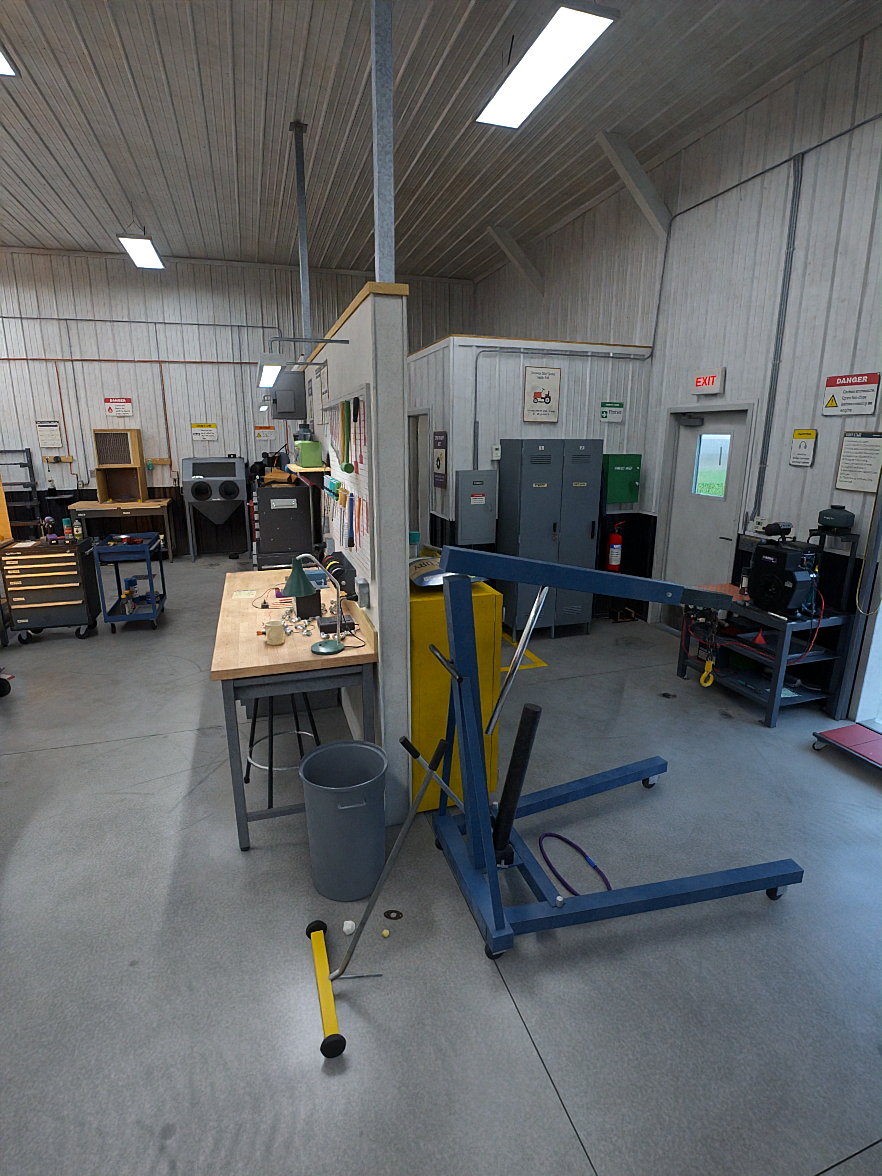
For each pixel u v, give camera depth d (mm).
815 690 3887
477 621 2669
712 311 4679
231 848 2612
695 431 5092
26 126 4513
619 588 2156
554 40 2977
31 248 7504
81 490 8363
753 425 4367
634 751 3427
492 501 5169
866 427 3565
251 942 2119
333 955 2069
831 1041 1744
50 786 3057
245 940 2127
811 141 3726
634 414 5526
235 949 2088
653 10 3291
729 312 4517
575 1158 1461
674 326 5112
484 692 2775
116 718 3810
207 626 5659
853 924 2178
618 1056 1717
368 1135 1515
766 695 3817
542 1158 1462
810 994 1901
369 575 2501
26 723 3729
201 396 8568
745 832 2712
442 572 2708
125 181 5582
